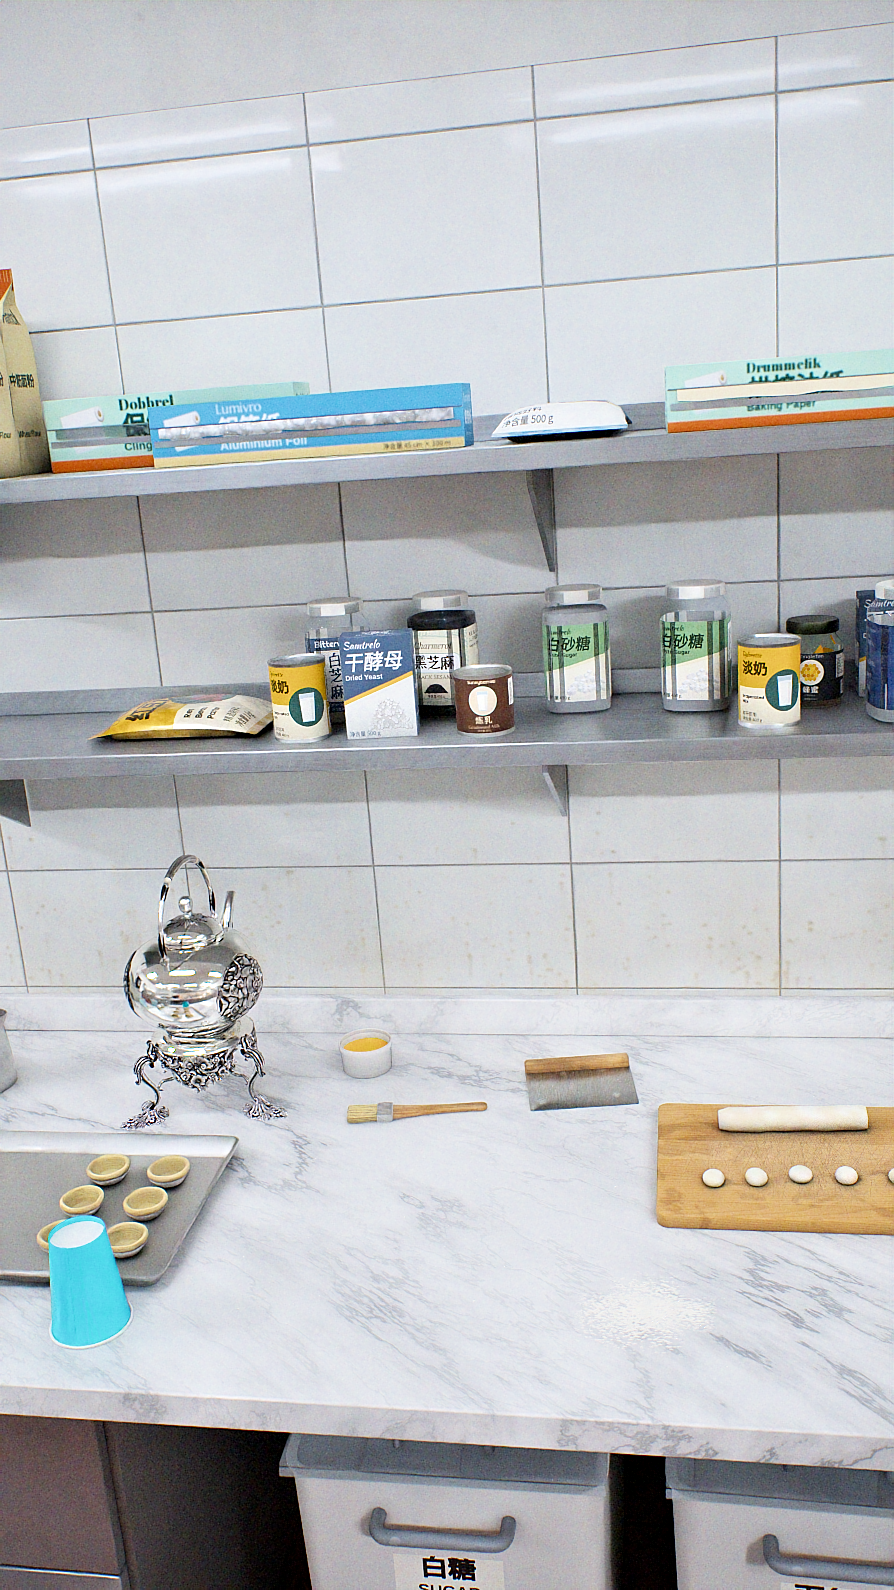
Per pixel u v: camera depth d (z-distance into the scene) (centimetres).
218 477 162.8
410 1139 178.5
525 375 181.0
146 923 213.7
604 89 169.8
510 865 200.9
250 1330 143.2
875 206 168.4
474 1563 143.5
